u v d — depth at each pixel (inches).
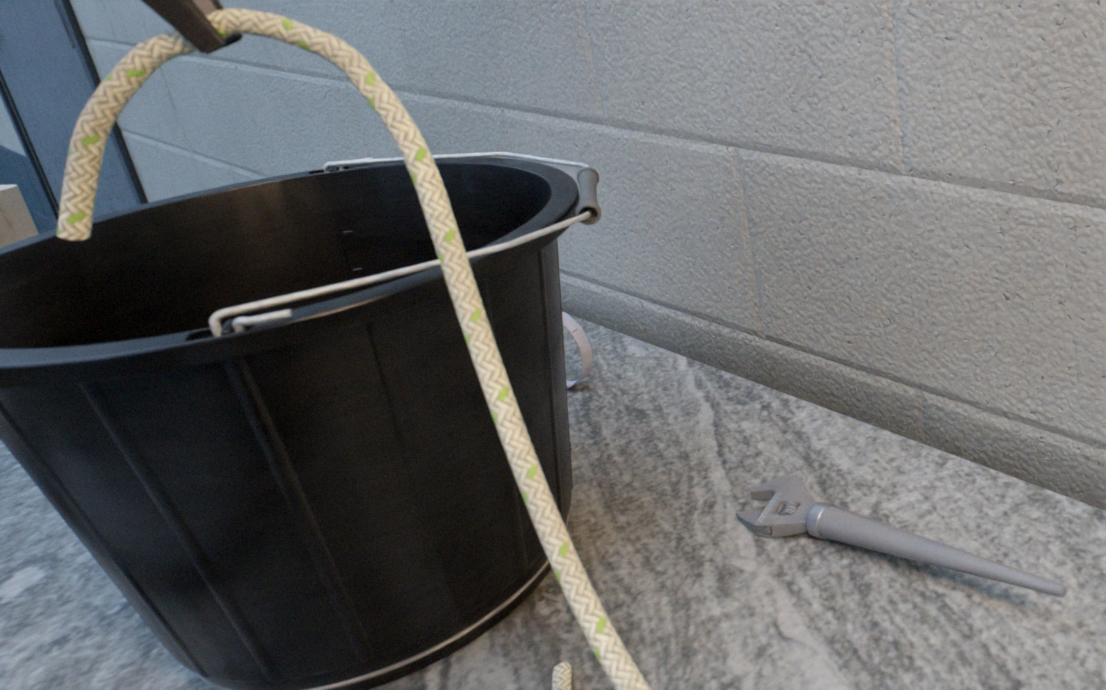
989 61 25.50
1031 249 26.79
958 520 26.50
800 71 29.81
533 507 15.23
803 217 32.01
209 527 18.17
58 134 91.21
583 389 34.62
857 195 30.15
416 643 21.44
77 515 18.16
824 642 22.31
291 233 26.23
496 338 20.92
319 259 26.69
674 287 37.96
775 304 34.48
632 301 40.24
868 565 24.84
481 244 27.43
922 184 28.43
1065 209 25.70
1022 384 28.68
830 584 24.20
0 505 28.97
